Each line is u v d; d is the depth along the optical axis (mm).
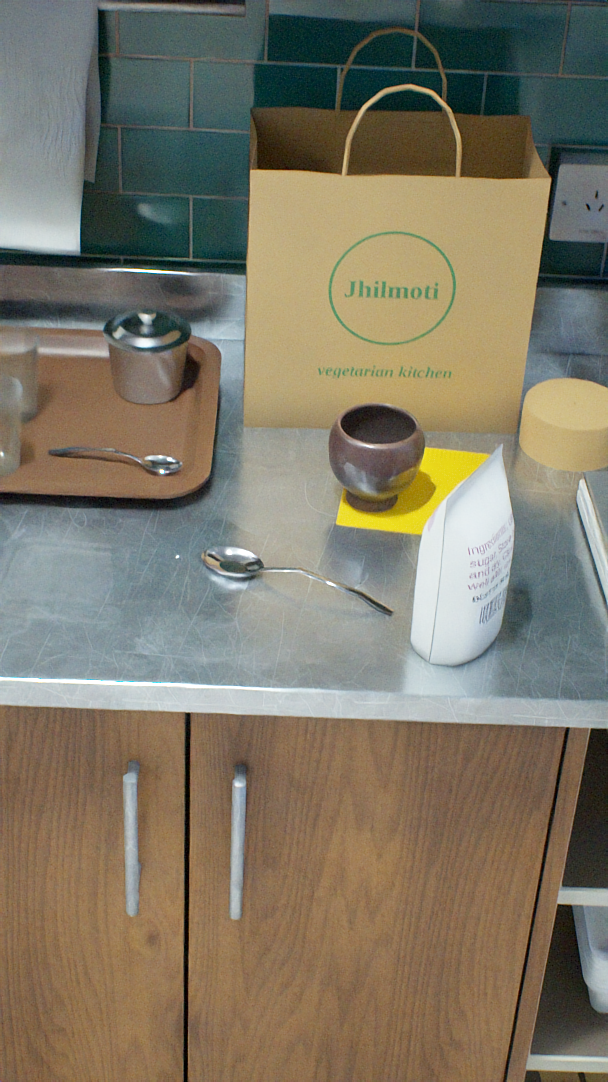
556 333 1895
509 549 1440
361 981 1687
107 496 1616
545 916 1630
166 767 1522
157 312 1785
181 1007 1713
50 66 1674
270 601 1528
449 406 1750
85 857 1589
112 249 1877
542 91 1768
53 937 1654
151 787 1536
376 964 1672
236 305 1878
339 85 1702
